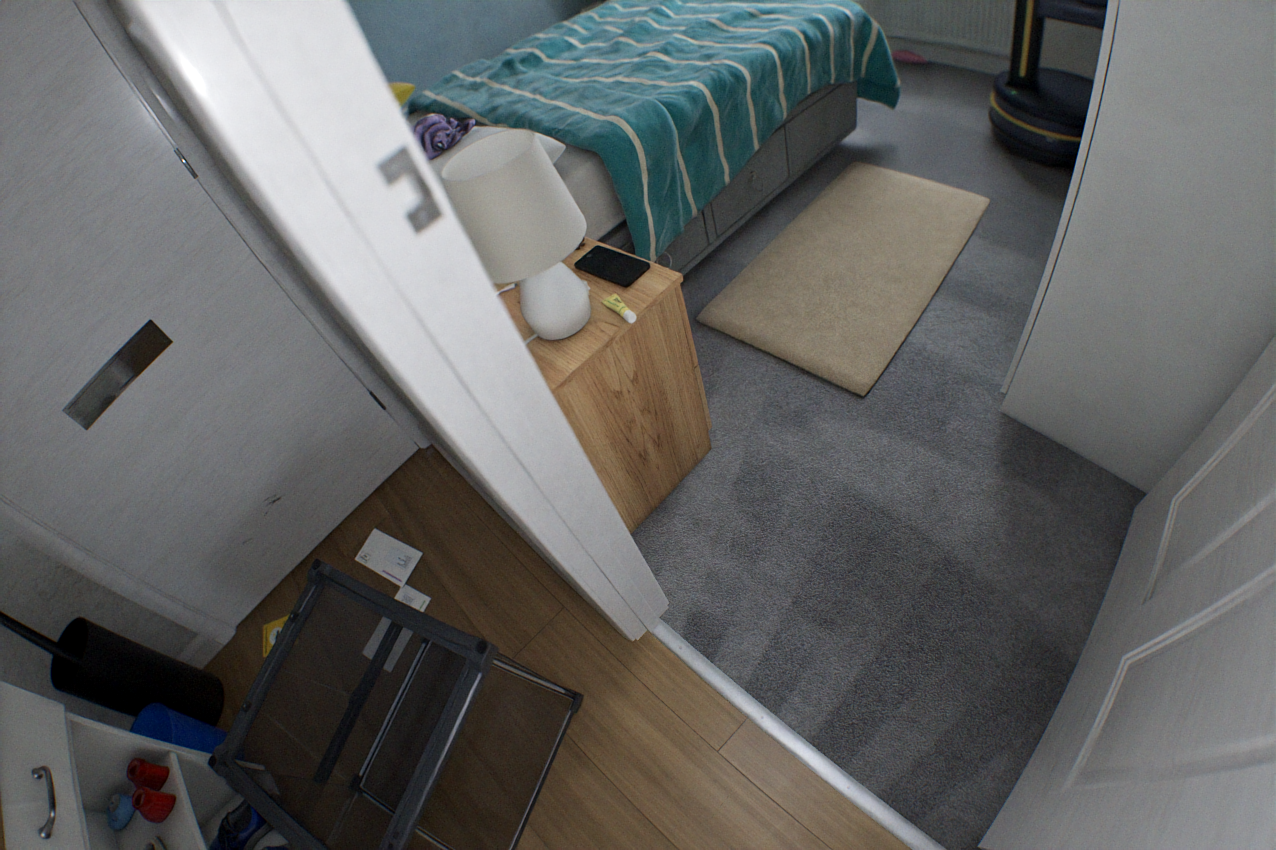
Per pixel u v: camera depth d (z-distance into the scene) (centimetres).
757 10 170.1
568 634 120.6
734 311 165.7
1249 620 36.5
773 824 86.2
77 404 90.0
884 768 86.4
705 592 118.3
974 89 220.4
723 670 107.0
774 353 151.7
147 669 109.0
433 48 238.9
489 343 52.5
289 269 113.7
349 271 39.4
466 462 60.7
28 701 59.2
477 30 248.4
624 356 98.9
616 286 100.8
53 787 49.4
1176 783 34.0
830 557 114.8
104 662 97.2
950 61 240.9
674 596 119.7
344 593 91.1
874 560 111.3
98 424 95.6
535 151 71.4
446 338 47.4
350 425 146.5
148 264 91.2
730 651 109.0
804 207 190.4
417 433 163.0
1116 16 49.2
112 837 74.3
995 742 82.1
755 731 97.8
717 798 91.9
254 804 69.5
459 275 46.6
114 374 94.2
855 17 163.3
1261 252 51.1
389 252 39.8
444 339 47.3
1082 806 49.4
